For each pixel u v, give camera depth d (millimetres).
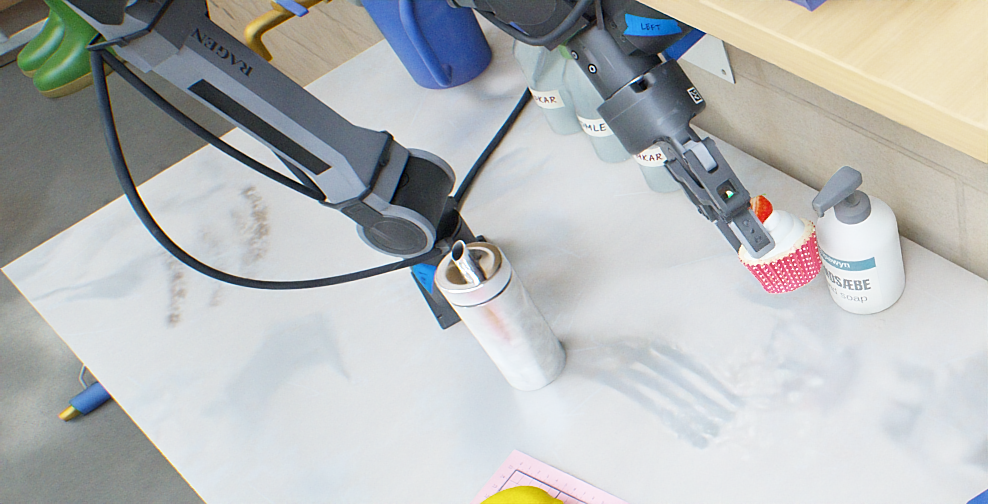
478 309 798
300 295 988
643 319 937
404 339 941
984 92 413
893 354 889
